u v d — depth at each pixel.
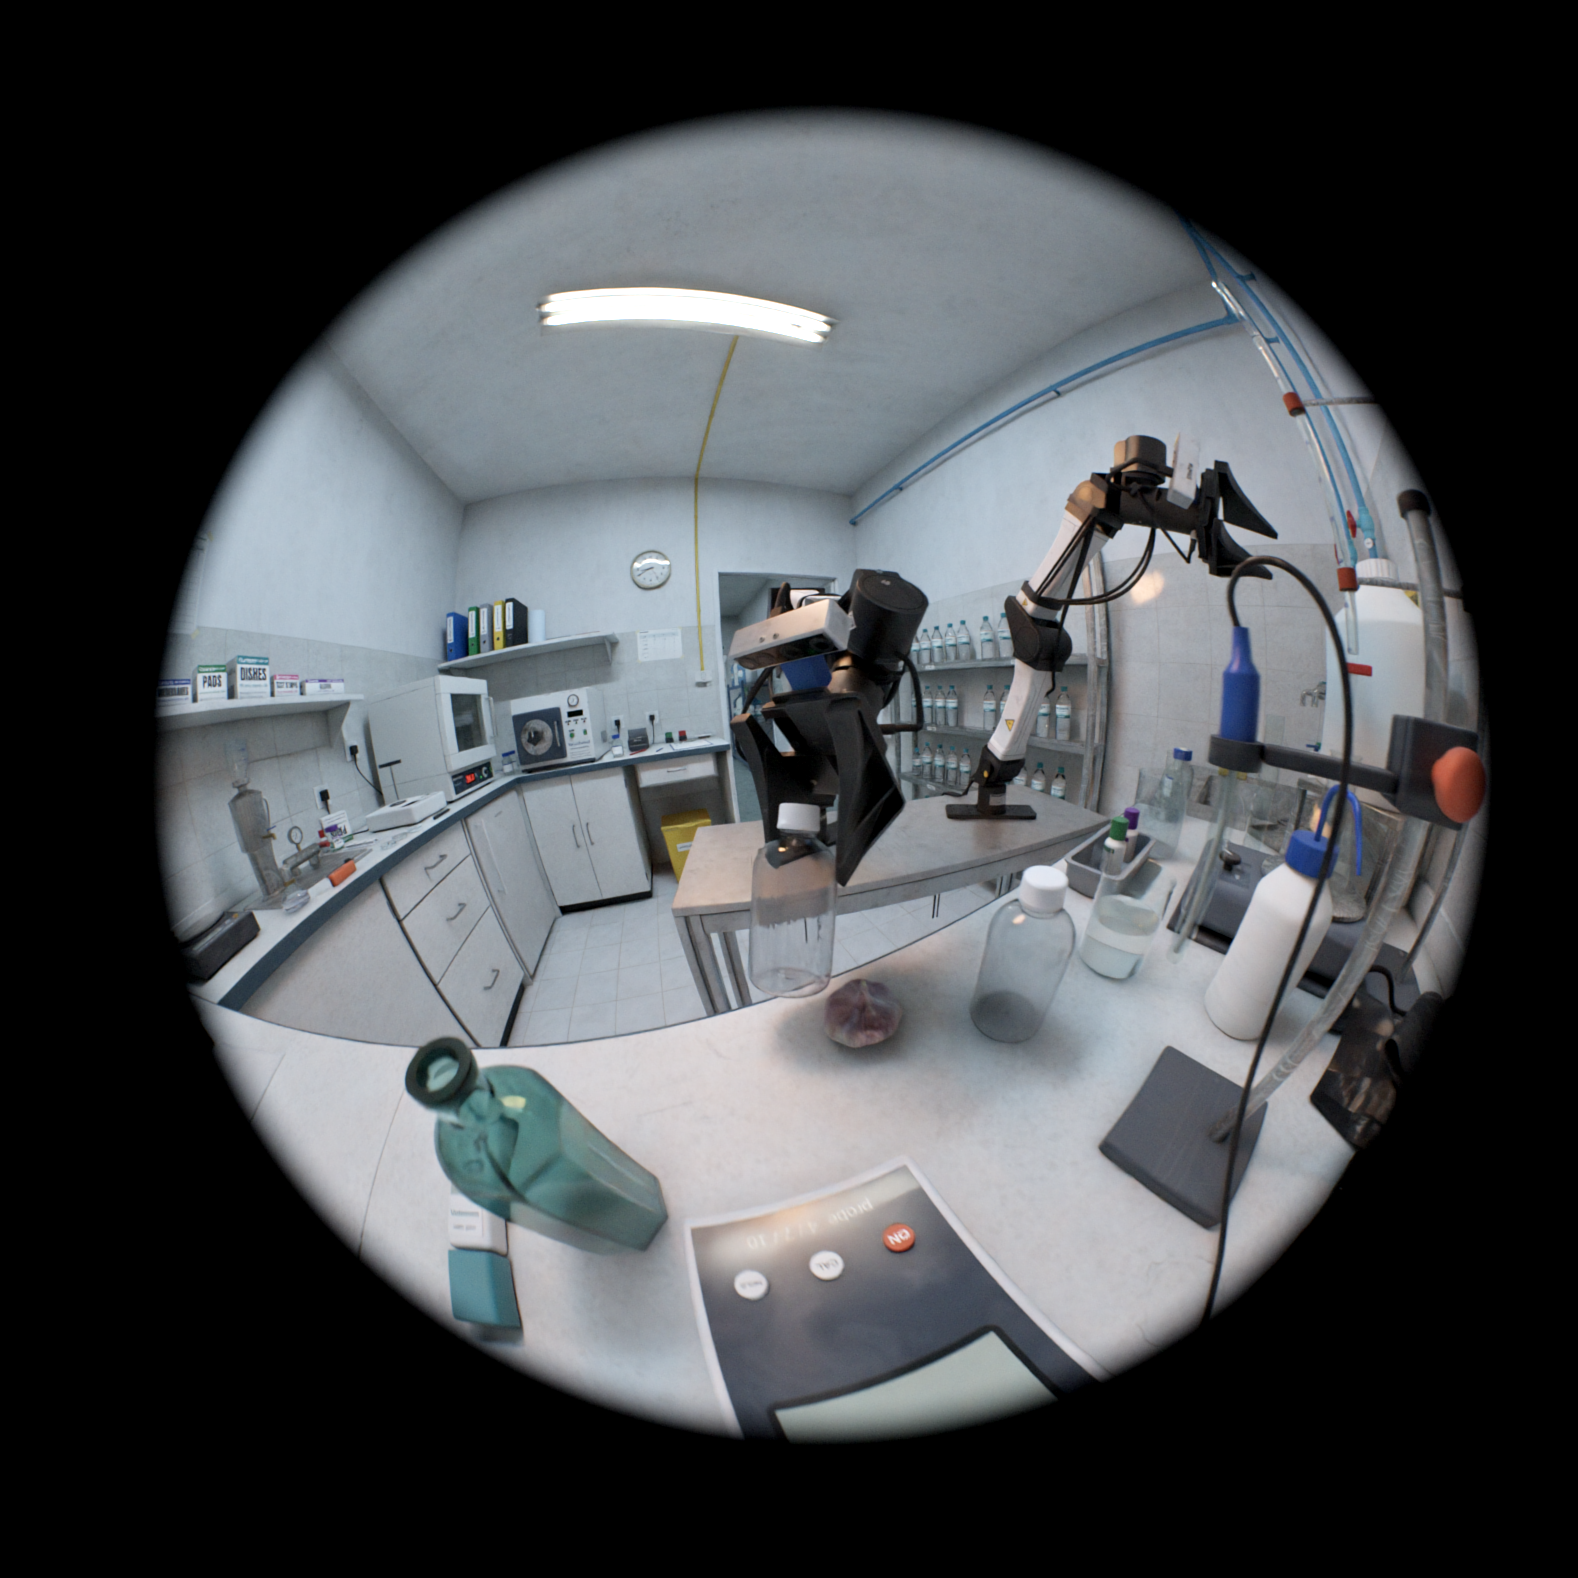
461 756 1.014
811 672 0.235
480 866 0.977
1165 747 0.911
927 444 1.546
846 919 1.678
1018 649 0.509
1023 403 0.889
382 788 0.772
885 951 1.419
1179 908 0.254
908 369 0.994
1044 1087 0.145
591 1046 0.192
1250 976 0.104
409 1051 0.113
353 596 0.526
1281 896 0.097
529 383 0.627
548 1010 0.991
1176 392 0.354
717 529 2.068
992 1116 0.137
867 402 1.277
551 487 1.488
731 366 0.943
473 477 1.028
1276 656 0.464
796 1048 0.211
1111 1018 0.177
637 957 1.394
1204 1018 0.132
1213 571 0.210
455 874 0.792
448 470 0.847
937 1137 0.132
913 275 0.428
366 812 0.692
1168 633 0.814
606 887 1.737
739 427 1.440
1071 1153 0.094
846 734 0.207
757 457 1.781
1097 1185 0.068
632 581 1.924
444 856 0.721
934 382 1.066
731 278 0.436
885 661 0.266
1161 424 0.487
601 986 1.182
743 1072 0.189
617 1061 0.184
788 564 2.336
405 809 0.672
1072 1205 0.064
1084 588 0.956
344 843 0.494
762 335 0.740
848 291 0.540
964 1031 0.208
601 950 1.414
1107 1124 0.101
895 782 0.242
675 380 0.961
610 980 1.226
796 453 1.777
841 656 0.301
